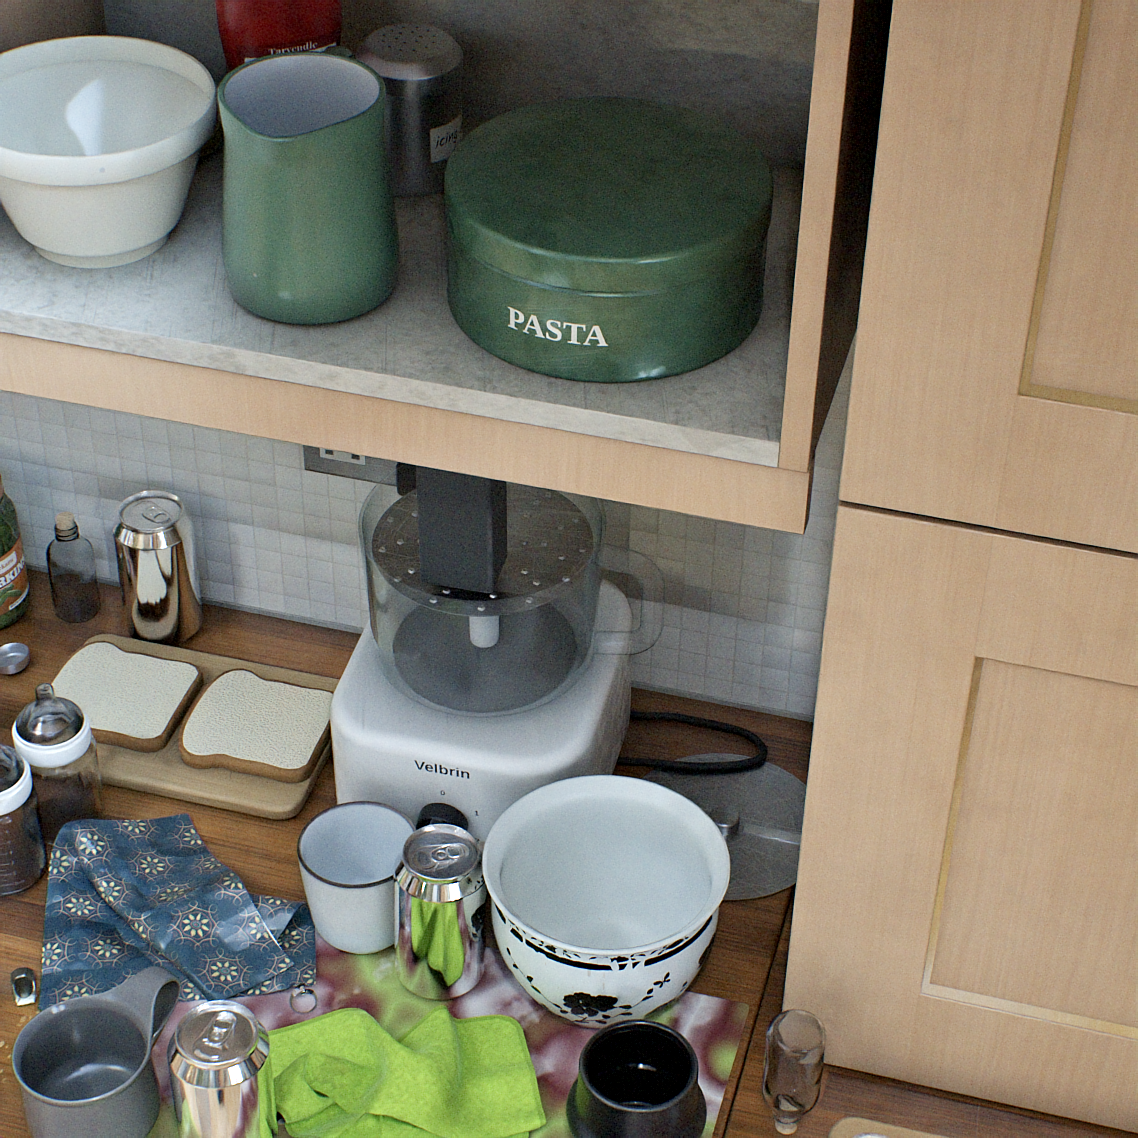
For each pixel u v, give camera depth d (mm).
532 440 1447
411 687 1781
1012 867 1530
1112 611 1376
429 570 1682
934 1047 1643
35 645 2020
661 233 1402
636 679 1992
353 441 1484
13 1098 1651
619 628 1840
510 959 1659
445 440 1464
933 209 1248
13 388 1532
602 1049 1598
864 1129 1628
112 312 1489
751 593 1902
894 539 1386
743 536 1870
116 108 1578
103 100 1576
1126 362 1282
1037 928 1557
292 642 2029
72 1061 1657
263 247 1447
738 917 1795
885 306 1292
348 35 1675
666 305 1411
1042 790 1483
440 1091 1625
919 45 1194
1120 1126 1642
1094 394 1299
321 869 1768
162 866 1810
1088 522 1343
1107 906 1529
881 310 1294
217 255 1544
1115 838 1492
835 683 1465
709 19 1594
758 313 1491
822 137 1267
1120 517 1335
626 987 1628
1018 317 1274
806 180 1285
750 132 1638
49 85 1564
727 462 1418
